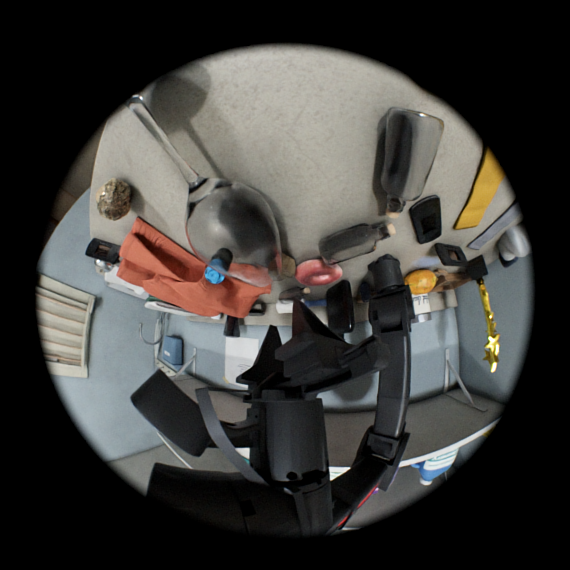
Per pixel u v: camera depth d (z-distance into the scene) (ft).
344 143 0.195
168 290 0.944
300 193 0.378
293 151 0.238
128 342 1.958
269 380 0.296
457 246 0.388
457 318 0.874
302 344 0.206
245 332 1.931
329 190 0.354
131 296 2.257
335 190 0.350
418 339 1.102
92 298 1.062
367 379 1.200
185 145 0.168
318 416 0.209
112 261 0.422
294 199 0.403
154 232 0.456
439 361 0.865
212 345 2.062
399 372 0.434
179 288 0.665
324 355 0.188
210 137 0.170
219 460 0.850
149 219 0.380
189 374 2.045
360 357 0.178
